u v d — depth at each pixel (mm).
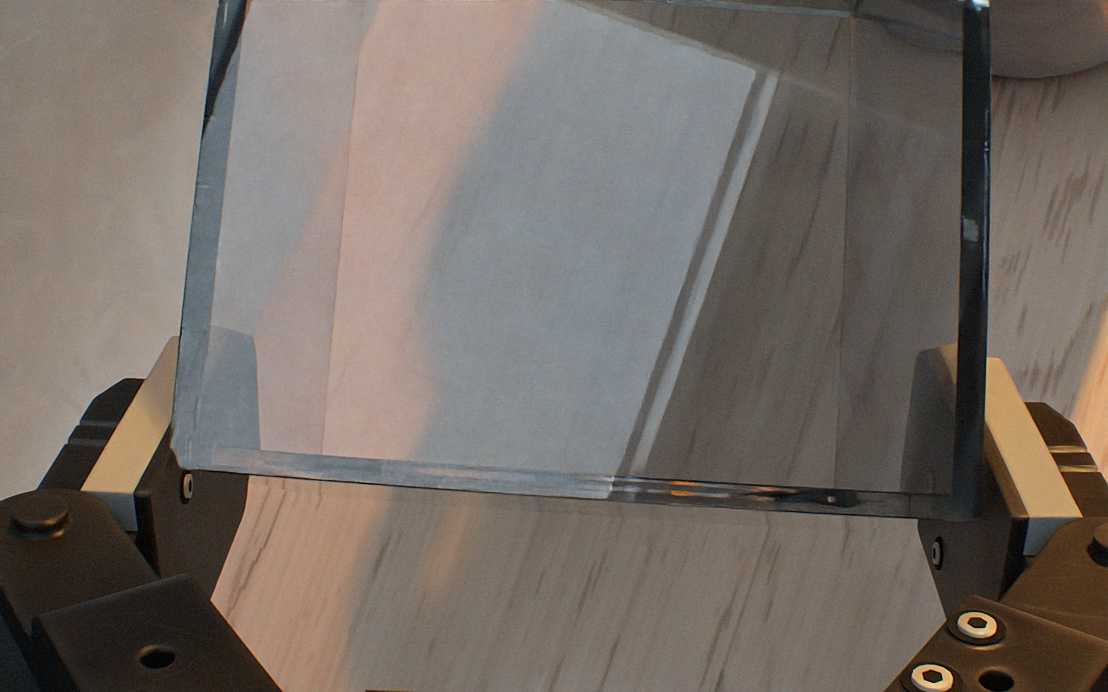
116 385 164
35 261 1079
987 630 108
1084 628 117
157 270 1070
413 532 253
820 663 242
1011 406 155
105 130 1107
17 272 1077
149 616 108
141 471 139
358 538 253
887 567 246
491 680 245
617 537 250
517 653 246
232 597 251
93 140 1105
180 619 108
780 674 242
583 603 247
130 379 166
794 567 247
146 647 105
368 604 250
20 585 120
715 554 248
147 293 1065
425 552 252
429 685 245
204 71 1116
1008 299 258
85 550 125
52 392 1048
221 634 107
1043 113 268
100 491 136
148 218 1083
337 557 252
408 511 254
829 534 248
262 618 250
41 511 127
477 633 247
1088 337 255
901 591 244
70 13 1140
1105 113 267
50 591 119
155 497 137
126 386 164
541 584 249
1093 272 259
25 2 1147
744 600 246
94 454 150
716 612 246
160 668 103
